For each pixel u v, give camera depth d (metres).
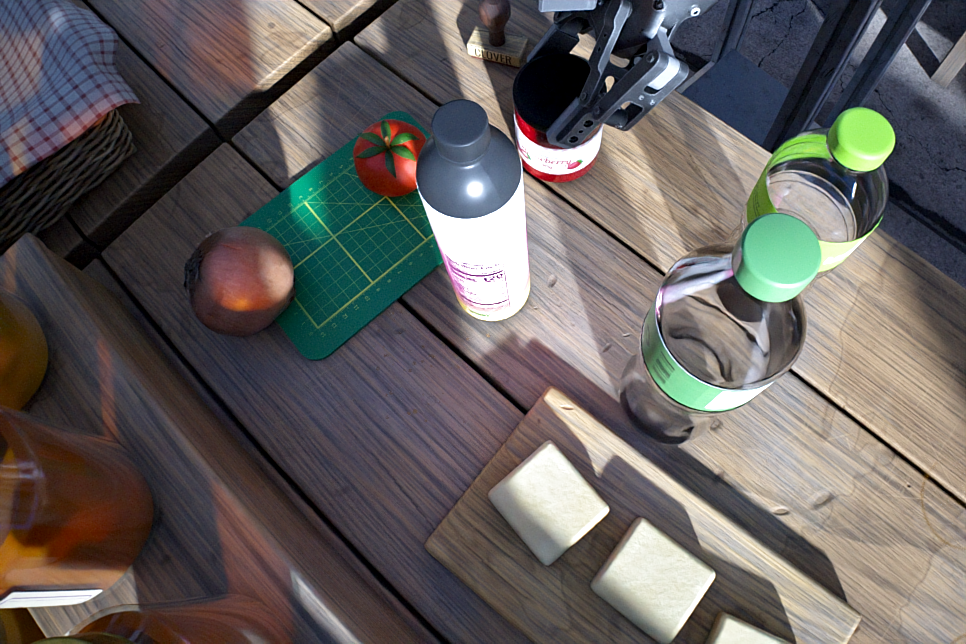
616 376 0.456
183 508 0.324
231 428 0.450
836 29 0.737
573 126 0.433
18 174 0.457
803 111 0.857
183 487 0.329
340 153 0.538
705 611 0.376
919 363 0.450
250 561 0.312
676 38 1.671
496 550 0.396
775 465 0.426
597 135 0.487
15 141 0.425
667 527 0.398
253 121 0.561
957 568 0.389
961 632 0.372
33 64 0.468
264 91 0.589
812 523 0.408
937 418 0.432
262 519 0.335
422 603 0.399
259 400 0.458
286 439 0.446
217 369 0.468
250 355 0.472
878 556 0.397
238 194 0.531
